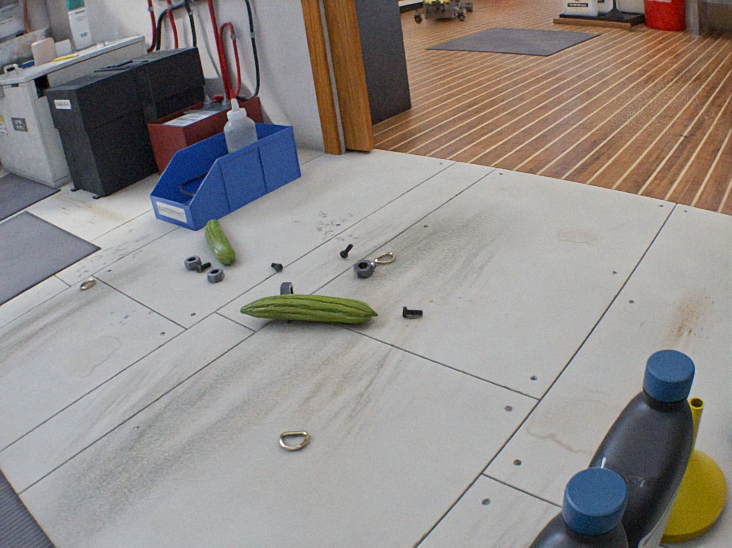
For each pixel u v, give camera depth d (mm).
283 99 1543
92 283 1065
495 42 2664
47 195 1601
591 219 1030
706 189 1079
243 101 1519
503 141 1435
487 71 2135
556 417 639
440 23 3447
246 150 1255
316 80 1420
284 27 1421
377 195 1239
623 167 1217
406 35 3135
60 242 1271
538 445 608
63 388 799
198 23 1627
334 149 1489
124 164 1517
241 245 1123
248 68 1576
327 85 1405
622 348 720
